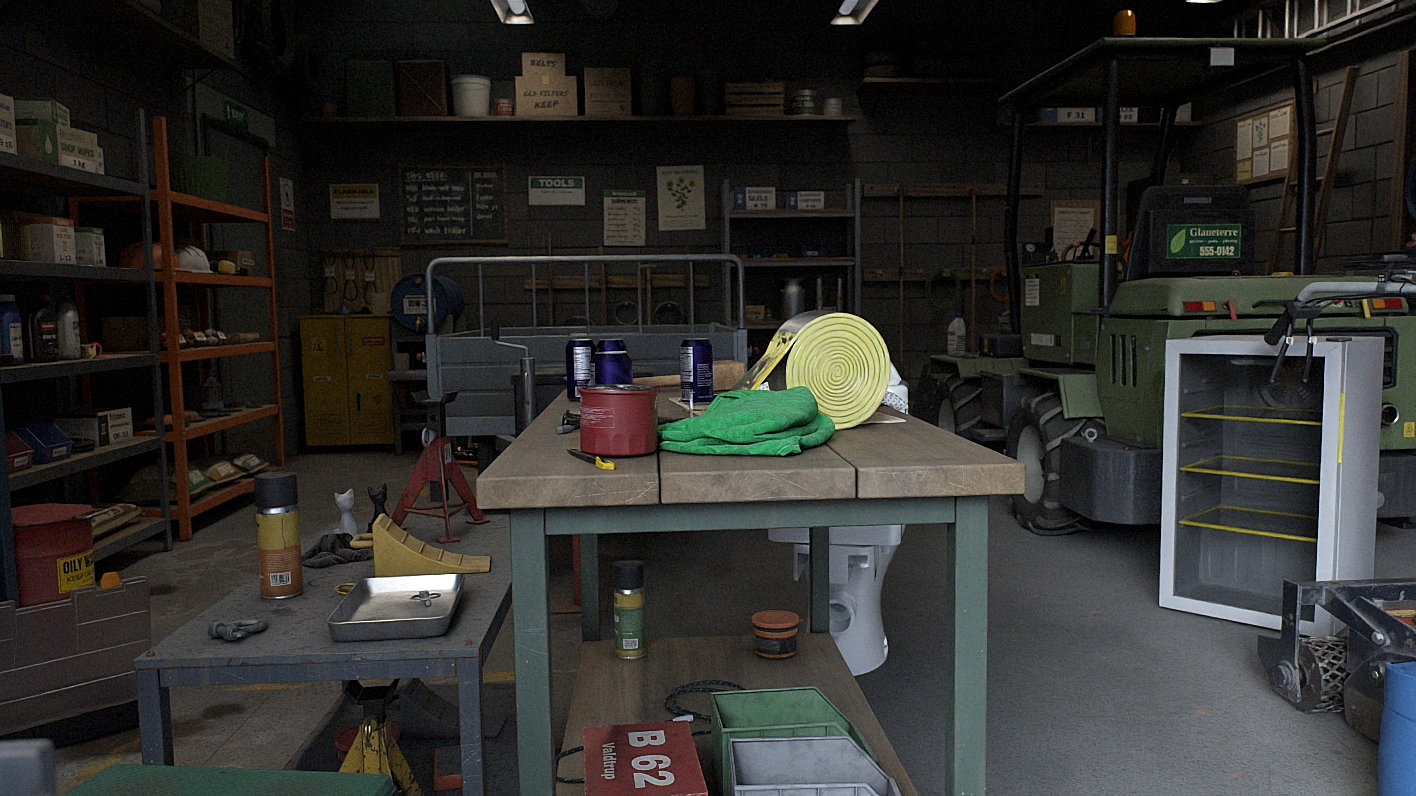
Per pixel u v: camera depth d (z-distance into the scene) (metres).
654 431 1.266
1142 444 3.655
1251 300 3.605
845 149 7.517
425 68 7.030
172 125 5.248
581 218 7.437
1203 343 3.066
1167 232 4.167
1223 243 4.187
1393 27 5.472
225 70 5.929
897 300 7.645
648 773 1.393
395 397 6.904
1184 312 3.578
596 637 2.289
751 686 1.999
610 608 3.342
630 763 1.424
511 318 7.470
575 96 7.032
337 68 7.229
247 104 6.250
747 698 1.647
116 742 2.351
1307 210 4.146
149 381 4.953
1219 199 4.226
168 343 4.326
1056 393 4.276
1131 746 2.251
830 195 7.540
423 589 1.665
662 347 4.121
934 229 7.614
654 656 2.178
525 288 7.434
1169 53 4.130
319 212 7.311
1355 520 2.999
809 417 1.339
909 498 1.198
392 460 6.676
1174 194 4.209
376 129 7.269
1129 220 7.641
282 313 6.778
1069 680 2.648
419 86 7.038
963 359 5.291
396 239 7.364
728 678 2.044
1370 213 5.680
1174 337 3.570
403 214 7.342
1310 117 4.123
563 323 7.492
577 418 1.604
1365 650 2.260
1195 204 4.223
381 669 1.401
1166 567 3.197
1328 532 2.861
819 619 2.320
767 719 1.655
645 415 1.247
